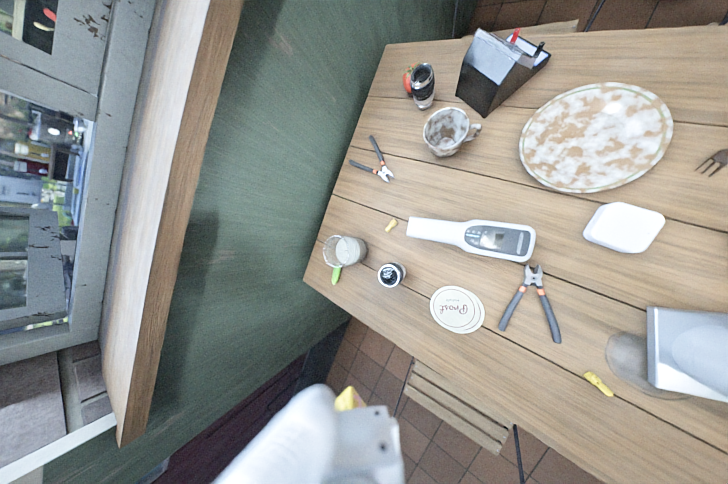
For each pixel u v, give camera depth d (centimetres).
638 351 24.4
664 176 23.9
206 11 19.5
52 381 31.2
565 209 28.5
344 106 46.7
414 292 38.5
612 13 77.1
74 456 26.2
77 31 26.2
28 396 28.6
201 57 20.6
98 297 37.6
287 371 127.9
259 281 45.2
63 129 171.1
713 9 64.9
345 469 9.3
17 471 22.5
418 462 107.1
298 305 64.9
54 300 36.9
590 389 26.4
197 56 20.3
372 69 50.0
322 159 47.7
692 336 21.0
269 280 48.1
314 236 57.6
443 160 36.8
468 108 35.1
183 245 28.6
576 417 26.9
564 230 28.4
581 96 26.8
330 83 40.3
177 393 37.1
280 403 136.9
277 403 132.4
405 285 39.5
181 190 23.8
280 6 27.0
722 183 21.8
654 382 23.0
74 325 36.0
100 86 30.0
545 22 87.5
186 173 23.6
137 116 31.5
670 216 23.6
